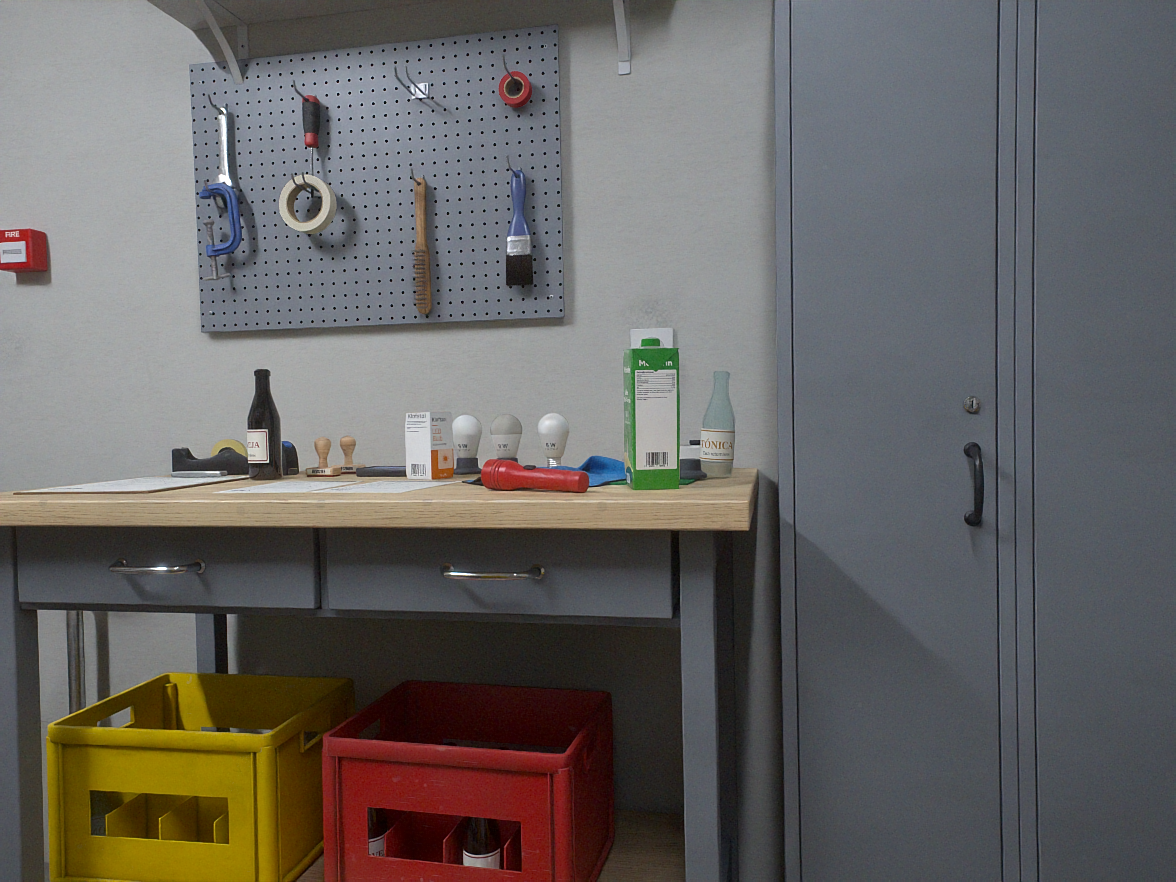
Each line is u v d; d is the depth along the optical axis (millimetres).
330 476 1638
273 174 1823
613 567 1142
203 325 1871
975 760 1165
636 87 1679
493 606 1179
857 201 1169
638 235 1689
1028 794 1153
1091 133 1108
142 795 1516
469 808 1299
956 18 1136
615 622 1158
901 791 1186
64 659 2001
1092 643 1130
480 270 1736
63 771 1444
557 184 1697
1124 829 1131
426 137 1749
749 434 1659
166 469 1928
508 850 1304
